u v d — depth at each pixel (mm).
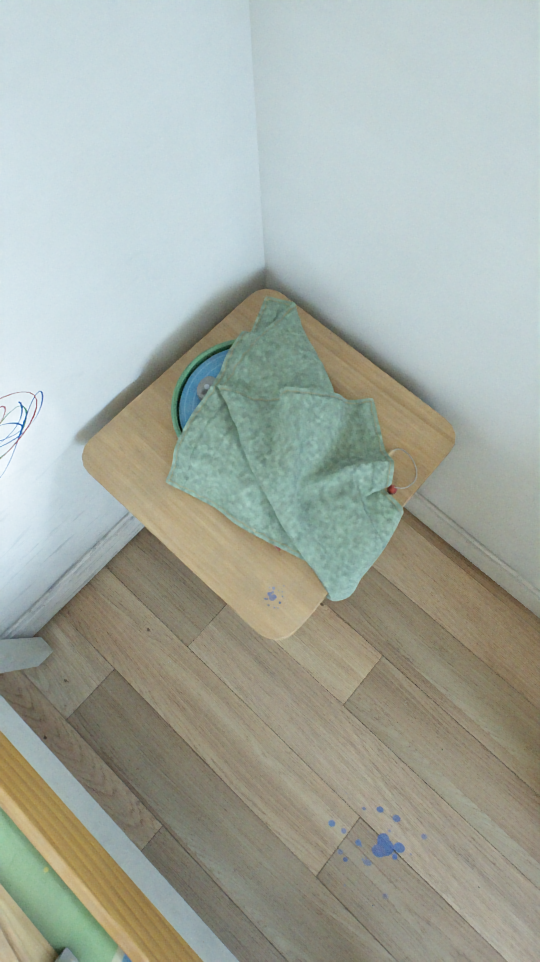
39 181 439
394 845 1009
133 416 737
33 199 446
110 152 474
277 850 1004
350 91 476
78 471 818
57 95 403
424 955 957
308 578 671
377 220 579
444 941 964
